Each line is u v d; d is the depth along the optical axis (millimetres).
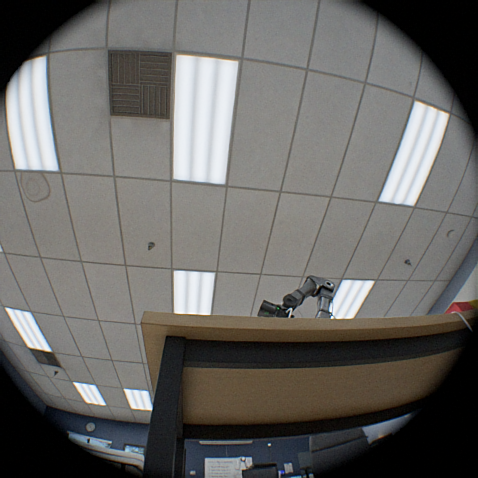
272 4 1697
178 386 450
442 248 3107
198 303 3405
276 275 3185
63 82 1914
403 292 3528
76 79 1914
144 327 538
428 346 590
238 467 3916
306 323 584
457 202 2722
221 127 2210
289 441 5845
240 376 670
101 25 1701
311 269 3165
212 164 2388
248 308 3507
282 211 2698
